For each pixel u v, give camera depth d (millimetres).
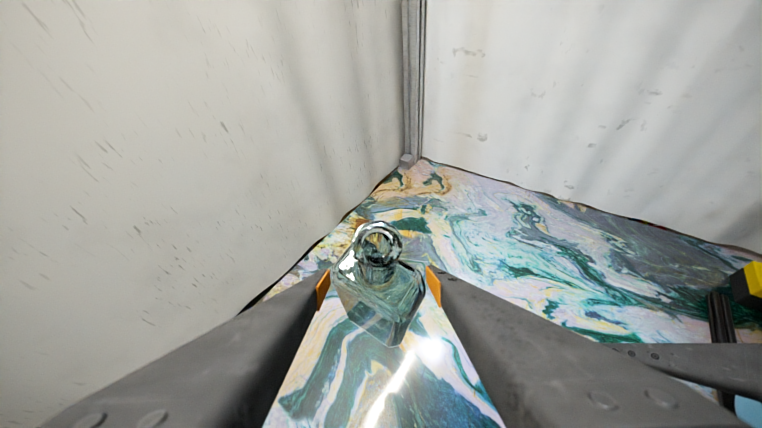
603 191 640
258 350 77
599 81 521
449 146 816
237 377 65
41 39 236
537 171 696
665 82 472
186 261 418
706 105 459
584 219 649
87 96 271
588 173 631
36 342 304
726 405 360
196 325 471
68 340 327
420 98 744
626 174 587
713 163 500
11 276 271
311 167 551
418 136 828
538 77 575
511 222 662
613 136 561
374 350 473
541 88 585
